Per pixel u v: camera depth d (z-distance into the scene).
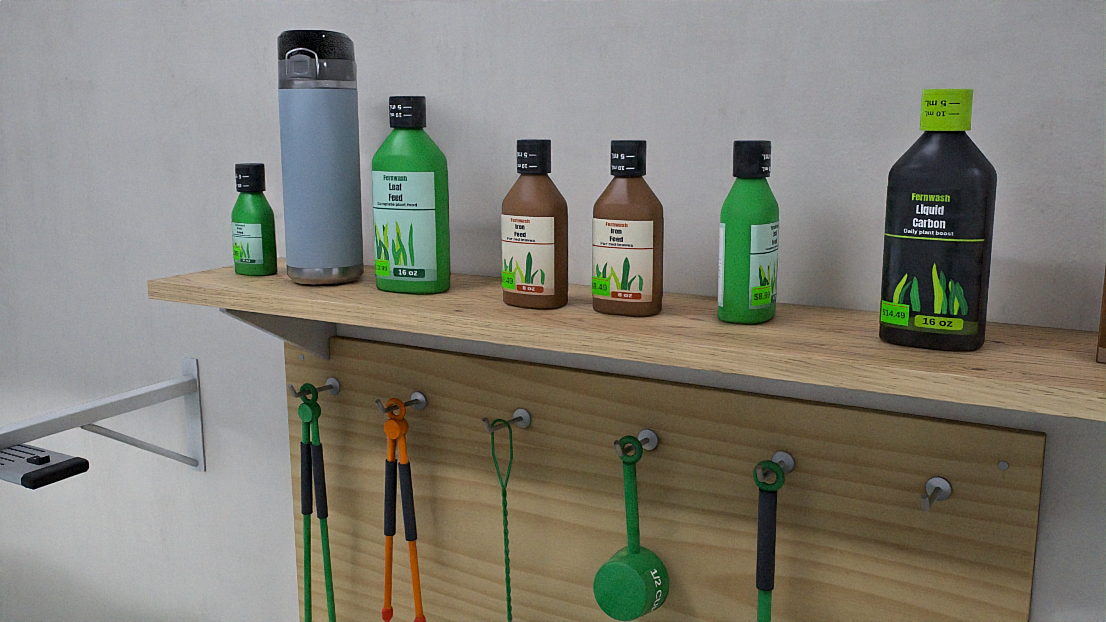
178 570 1.483
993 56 0.834
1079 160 0.815
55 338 1.536
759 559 0.943
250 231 1.114
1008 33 0.825
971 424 0.883
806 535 0.969
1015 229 0.847
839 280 0.928
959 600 0.907
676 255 1.005
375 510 1.244
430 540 1.208
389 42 1.134
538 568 1.135
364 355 1.210
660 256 0.895
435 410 1.170
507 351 1.125
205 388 1.386
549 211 0.910
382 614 1.197
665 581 1.024
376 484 1.236
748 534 0.999
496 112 1.080
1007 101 0.834
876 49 0.878
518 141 0.918
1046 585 0.883
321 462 1.215
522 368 1.100
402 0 1.116
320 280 1.052
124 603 1.563
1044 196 0.832
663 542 1.049
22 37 1.454
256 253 1.118
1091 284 0.826
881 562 0.937
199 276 1.127
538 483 1.115
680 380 1.026
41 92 1.454
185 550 1.467
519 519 1.136
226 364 1.357
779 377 0.761
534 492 1.120
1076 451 0.853
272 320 1.151
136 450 1.484
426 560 1.216
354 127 1.049
